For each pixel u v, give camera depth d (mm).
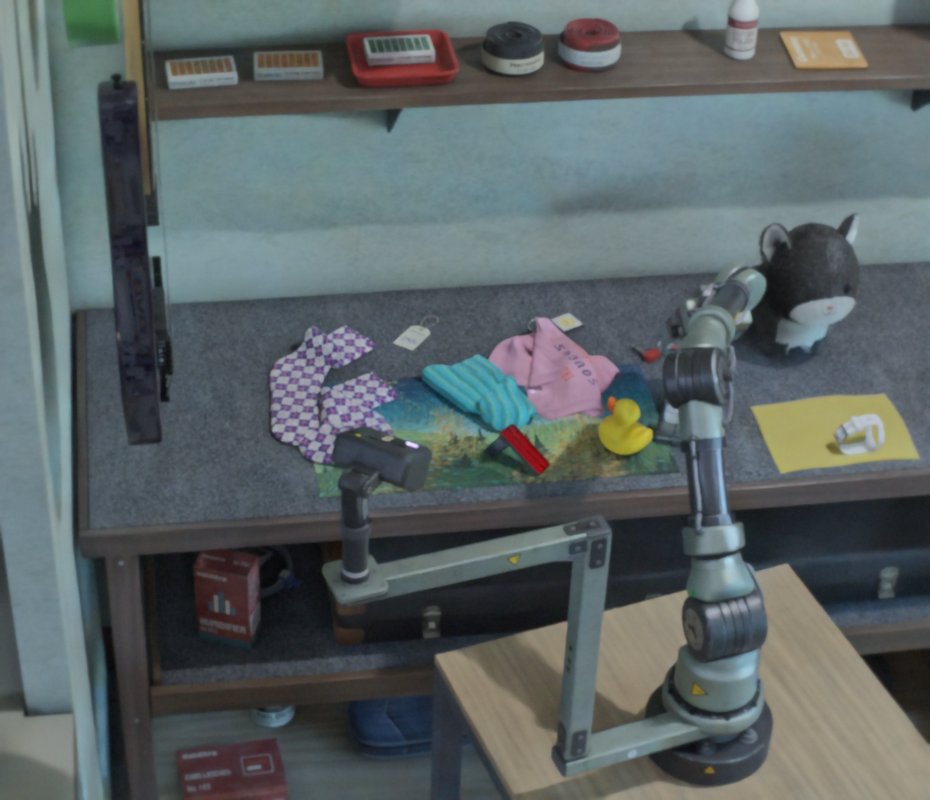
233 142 3121
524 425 3053
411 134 3163
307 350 3155
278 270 3273
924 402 3139
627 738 2611
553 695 2792
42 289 2502
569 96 2964
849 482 2981
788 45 3080
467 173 3221
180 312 3256
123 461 2952
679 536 3214
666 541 3203
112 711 3651
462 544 3180
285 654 3112
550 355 3160
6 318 2198
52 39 2968
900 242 3435
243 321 3242
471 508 2898
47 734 2517
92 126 3065
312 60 2959
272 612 3185
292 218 3219
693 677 2611
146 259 2317
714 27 3132
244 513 2871
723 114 3229
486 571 2326
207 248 3227
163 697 3028
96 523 2840
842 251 3074
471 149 3196
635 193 3293
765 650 2877
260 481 2928
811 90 3022
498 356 3178
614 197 3291
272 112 2903
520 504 2909
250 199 3186
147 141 2320
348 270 3295
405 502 2903
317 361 3137
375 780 3413
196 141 3110
